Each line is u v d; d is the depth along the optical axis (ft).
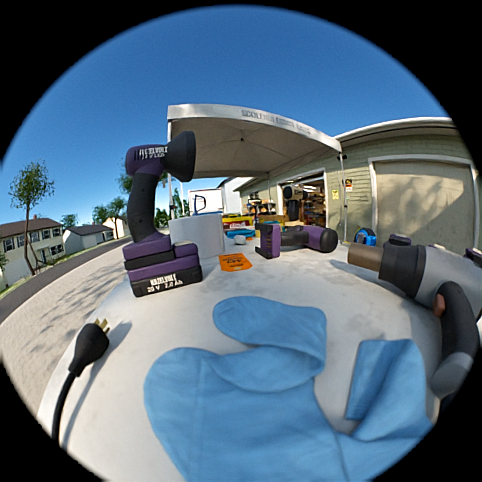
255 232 1.984
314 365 0.224
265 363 0.240
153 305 0.534
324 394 0.170
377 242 8.572
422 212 3.992
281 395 0.186
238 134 8.652
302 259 0.946
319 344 0.238
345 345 0.269
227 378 0.218
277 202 21.335
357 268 0.695
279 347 0.273
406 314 0.260
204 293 0.621
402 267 0.319
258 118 4.210
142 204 0.562
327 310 0.420
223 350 0.326
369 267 0.491
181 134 0.510
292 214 1.678
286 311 0.434
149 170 0.528
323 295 0.508
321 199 25.518
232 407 0.170
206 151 9.798
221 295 0.597
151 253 0.588
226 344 0.346
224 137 8.444
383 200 7.093
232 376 0.222
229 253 1.251
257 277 0.739
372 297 0.417
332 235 0.966
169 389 0.203
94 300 4.758
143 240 0.603
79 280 7.413
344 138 6.938
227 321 0.426
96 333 0.247
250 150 10.683
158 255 0.605
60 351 1.532
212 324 0.427
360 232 0.931
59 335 2.055
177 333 0.386
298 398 0.173
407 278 0.295
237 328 0.393
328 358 0.251
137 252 0.554
